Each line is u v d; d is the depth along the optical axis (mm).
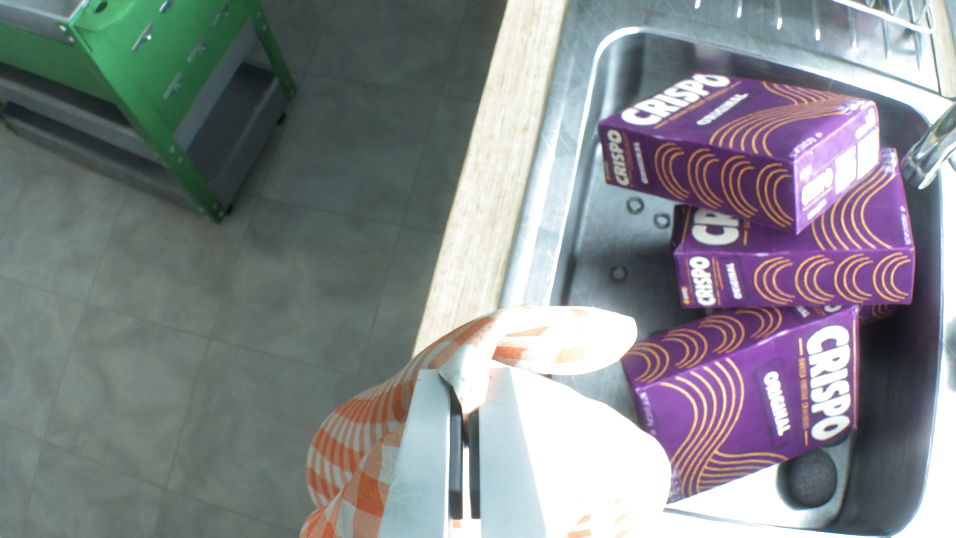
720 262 636
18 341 1638
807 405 664
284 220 1701
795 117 601
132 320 1640
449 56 1825
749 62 737
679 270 657
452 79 1802
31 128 1653
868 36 738
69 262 1700
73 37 1001
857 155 602
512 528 124
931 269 661
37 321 1653
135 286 1668
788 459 699
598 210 863
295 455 1521
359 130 1768
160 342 1619
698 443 664
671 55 764
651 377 637
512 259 664
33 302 1670
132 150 1413
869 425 726
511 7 760
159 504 1496
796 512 733
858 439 743
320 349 1595
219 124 1712
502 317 173
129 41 1120
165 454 1533
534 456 183
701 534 575
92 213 1741
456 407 152
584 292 831
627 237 850
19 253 1718
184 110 1347
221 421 1552
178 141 1379
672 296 824
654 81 808
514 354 225
